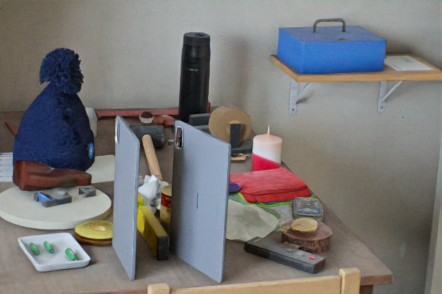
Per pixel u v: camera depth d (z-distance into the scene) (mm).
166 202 2649
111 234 2672
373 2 3752
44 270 2508
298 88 3772
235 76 3708
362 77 3550
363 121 3862
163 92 3665
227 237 2733
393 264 4042
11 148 3225
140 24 3586
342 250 2704
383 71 3599
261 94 3747
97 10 3541
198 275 2539
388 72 3591
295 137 3818
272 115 3777
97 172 3086
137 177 2430
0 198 2829
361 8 3748
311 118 3813
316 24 3603
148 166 3151
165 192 2665
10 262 2549
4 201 2813
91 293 2436
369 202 3952
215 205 2483
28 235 2688
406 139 3919
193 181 2535
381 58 3584
